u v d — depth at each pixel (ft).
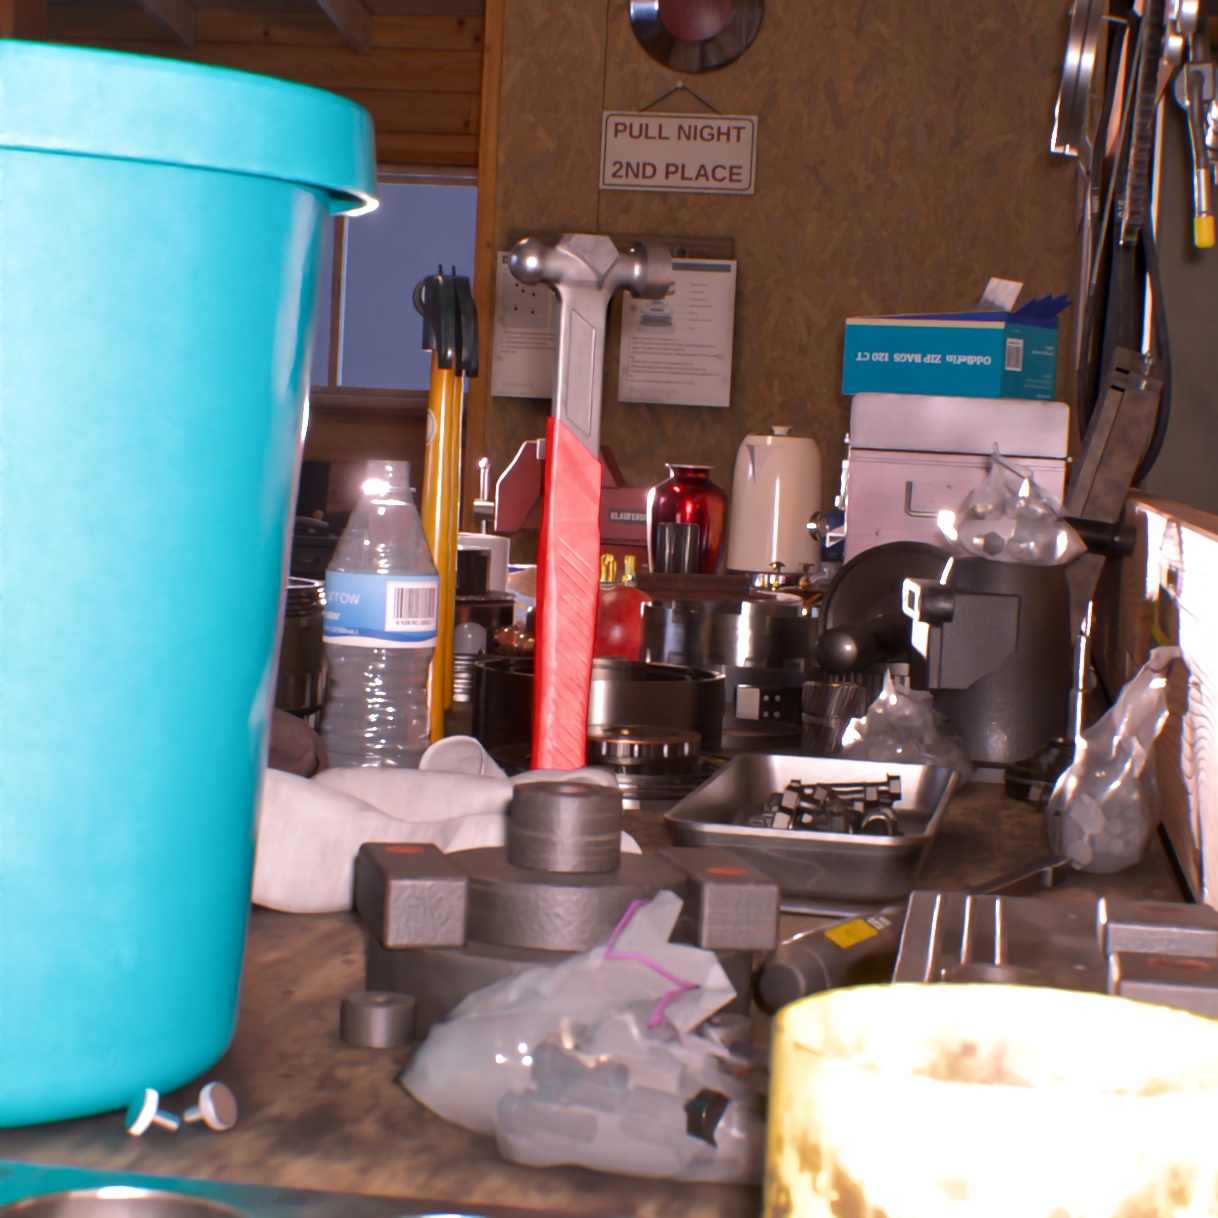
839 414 17.863
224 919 3.117
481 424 18.185
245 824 3.144
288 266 3.044
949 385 9.323
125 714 2.915
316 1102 3.122
